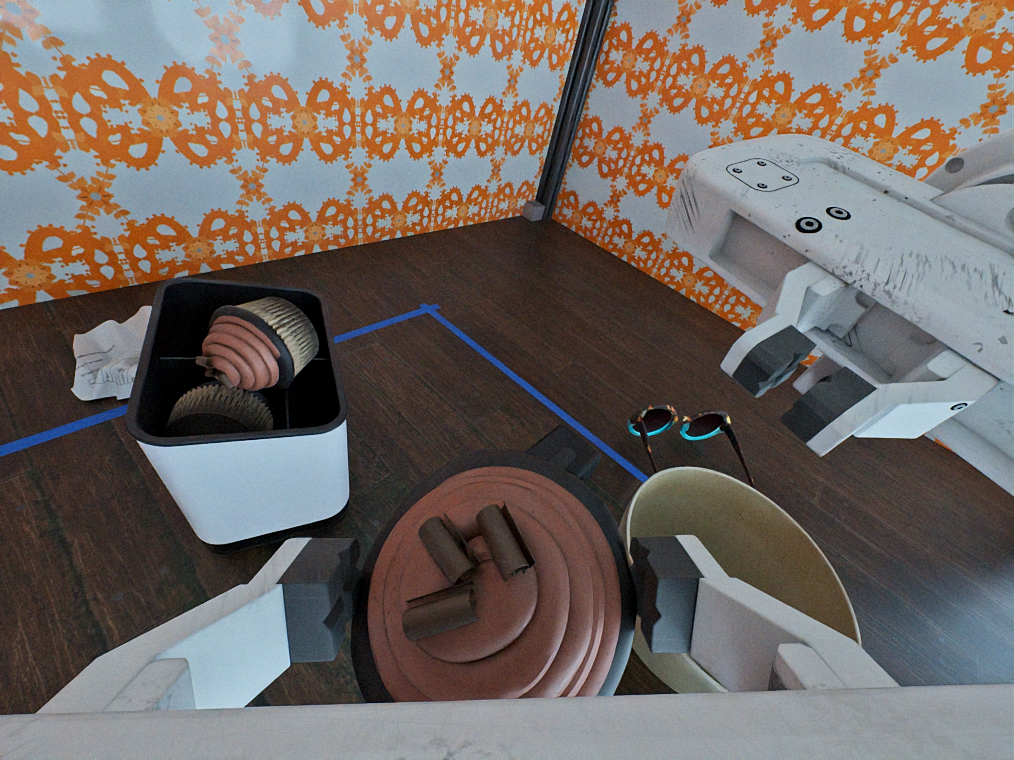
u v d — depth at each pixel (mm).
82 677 56
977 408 125
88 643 282
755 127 740
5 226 429
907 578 498
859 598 460
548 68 836
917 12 574
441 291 707
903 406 110
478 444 488
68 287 494
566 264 907
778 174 163
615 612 88
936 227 147
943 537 565
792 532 361
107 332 450
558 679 73
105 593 304
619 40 829
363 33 563
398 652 73
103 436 387
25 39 372
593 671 83
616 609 89
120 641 287
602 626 84
